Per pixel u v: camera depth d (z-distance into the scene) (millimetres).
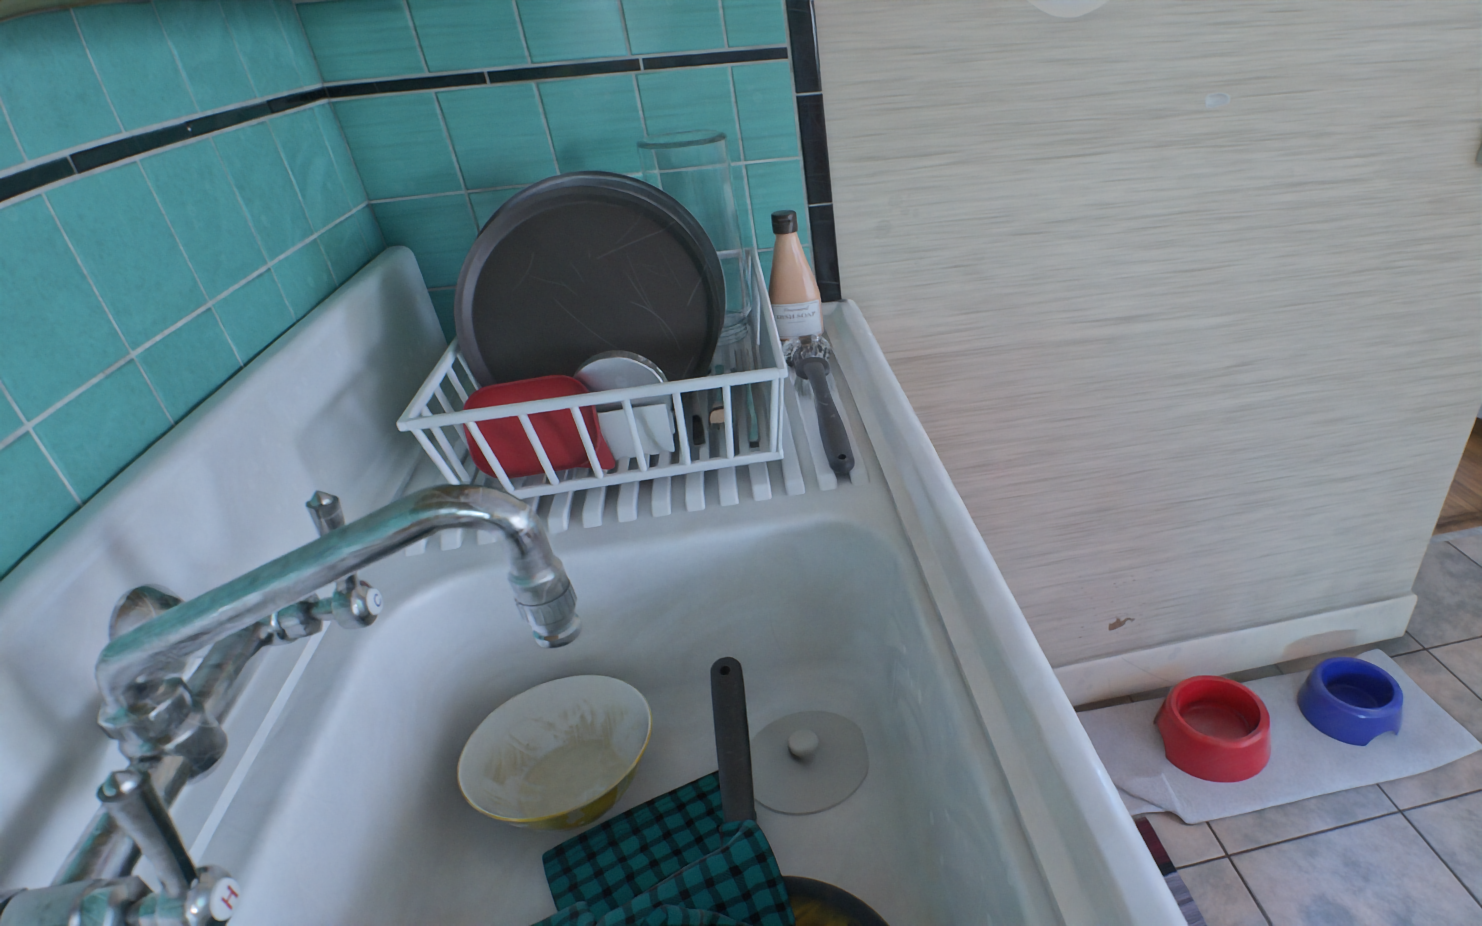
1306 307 1307
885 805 648
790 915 550
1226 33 1052
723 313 836
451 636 670
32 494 444
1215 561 1575
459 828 639
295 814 478
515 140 941
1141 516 1472
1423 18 1094
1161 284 1230
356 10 843
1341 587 1699
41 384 461
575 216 792
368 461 784
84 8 527
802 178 1033
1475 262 1329
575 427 725
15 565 427
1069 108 1062
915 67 998
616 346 798
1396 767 1509
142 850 301
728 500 728
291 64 810
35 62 478
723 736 626
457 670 678
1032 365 1258
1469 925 1262
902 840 619
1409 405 1467
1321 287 1292
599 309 796
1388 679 1598
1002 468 1350
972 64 1009
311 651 585
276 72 779
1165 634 1658
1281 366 1359
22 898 314
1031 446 1339
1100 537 1478
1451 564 2017
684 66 937
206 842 452
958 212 1106
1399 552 1679
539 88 918
